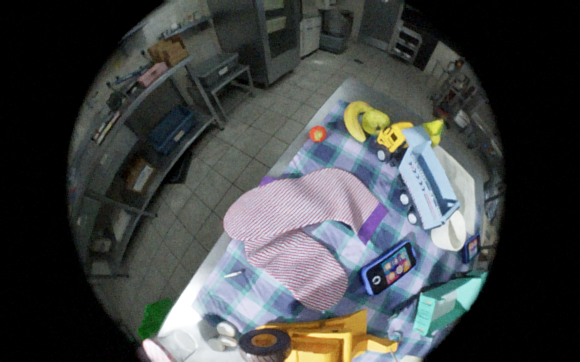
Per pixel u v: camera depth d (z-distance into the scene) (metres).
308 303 0.196
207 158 1.397
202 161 1.389
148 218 1.199
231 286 0.223
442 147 0.304
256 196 0.272
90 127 0.501
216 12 0.775
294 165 0.299
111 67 0.411
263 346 0.118
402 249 0.212
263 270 0.226
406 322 0.163
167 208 1.230
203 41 1.047
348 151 0.305
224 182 1.290
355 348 0.130
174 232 1.142
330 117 0.342
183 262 1.043
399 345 0.140
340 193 0.262
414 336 0.140
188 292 0.216
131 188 0.896
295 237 0.223
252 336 0.139
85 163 0.435
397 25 1.597
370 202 0.259
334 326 0.170
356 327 0.173
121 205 0.761
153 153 1.202
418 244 0.223
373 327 0.171
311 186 0.274
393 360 0.123
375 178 0.280
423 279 0.194
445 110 1.482
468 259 0.167
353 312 0.192
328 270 0.223
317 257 0.225
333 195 0.267
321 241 0.246
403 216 0.248
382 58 2.238
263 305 0.210
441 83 2.012
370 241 0.233
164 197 1.275
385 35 2.068
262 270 0.226
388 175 0.281
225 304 0.209
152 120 1.166
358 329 0.172
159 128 1.174
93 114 0.485
